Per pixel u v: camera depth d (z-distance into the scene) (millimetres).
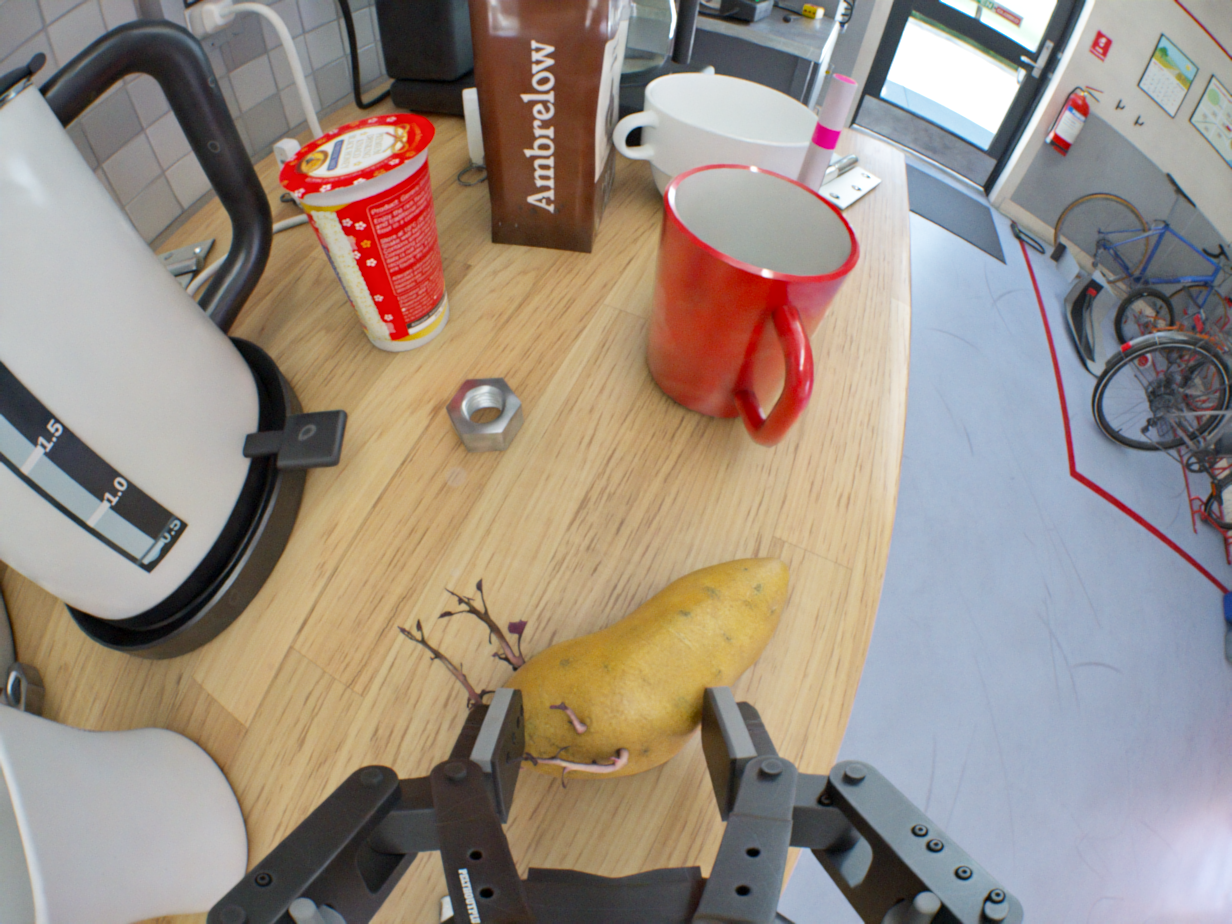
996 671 1057
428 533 210
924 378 1510
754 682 189
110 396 107
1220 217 1168
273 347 253
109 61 71
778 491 230
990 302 1786
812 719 182
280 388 214
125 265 108
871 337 284
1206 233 1329
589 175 250
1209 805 681
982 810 877
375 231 182
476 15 169
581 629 196
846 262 169
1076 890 694
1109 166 1589
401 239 194
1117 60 1057
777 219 213
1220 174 984
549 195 268
